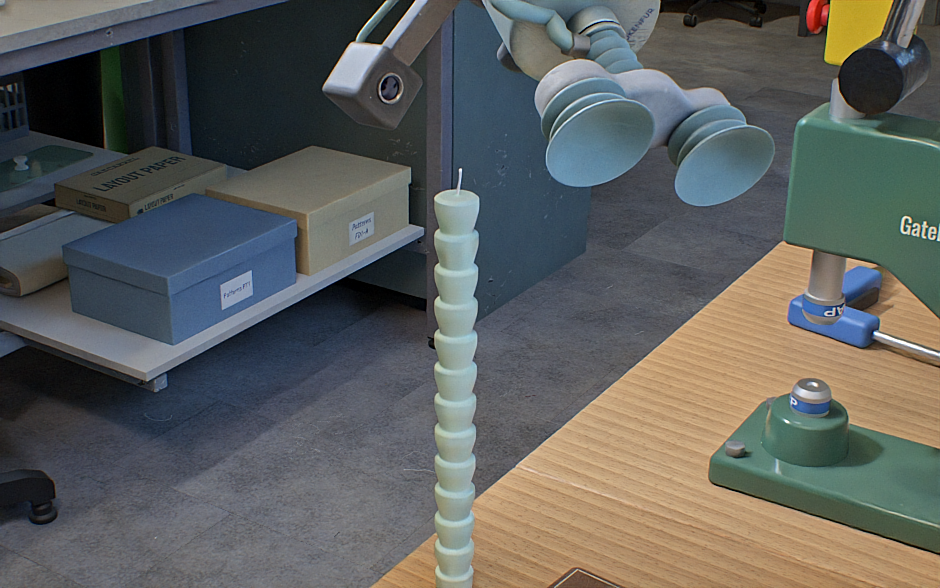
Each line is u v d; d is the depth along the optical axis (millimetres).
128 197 2721
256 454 2595
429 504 2447
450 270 691
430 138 2835
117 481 2493
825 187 817
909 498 852
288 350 3010
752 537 849
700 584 803
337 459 2585
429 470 2553
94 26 1937
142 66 3220
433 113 2808
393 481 2516
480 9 2857
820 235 829
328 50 2987
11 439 2623
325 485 2499
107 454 2581
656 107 398
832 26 1304
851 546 841
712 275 3449
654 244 3638
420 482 2515
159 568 2247
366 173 2831
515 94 3067
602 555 829
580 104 373
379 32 2896
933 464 891
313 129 3089
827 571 816
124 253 2405
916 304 1186
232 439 2645
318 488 2489
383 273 3125
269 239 2521
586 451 944
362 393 2831
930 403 1017
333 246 2707
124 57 3337
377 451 2616
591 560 824
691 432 971
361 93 482
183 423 2699
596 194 3995
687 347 1099
